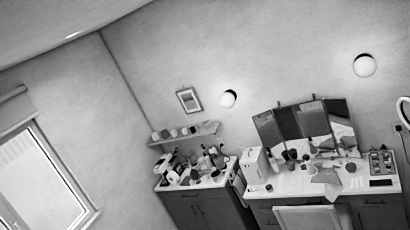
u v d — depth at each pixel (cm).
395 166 226.4
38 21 83.6
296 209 211.0
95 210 263.9
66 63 263.6
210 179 292.0
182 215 327.1
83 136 263.6
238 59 257.5
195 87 289.4
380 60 214.6
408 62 208.3
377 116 234.6
